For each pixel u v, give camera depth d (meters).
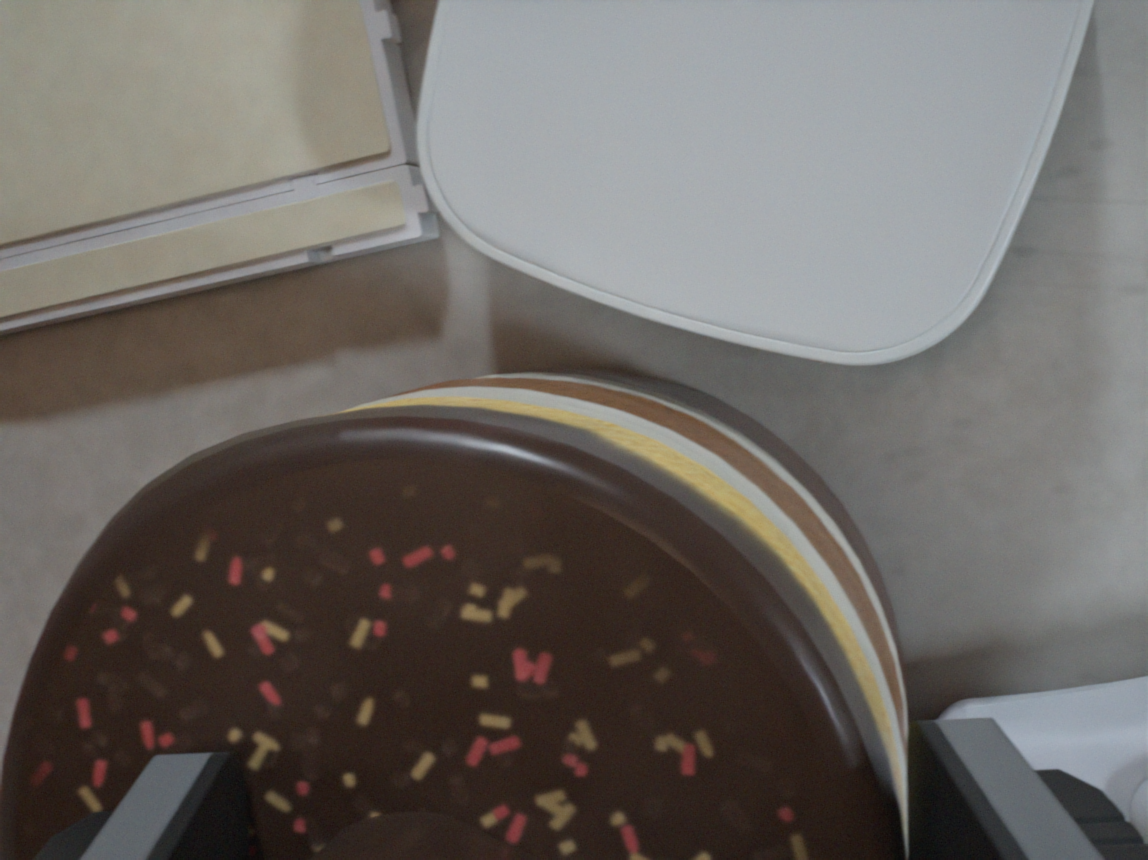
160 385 0.220
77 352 0.222
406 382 0.212
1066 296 0.193
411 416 0.137
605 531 0.131
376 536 0.135
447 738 0.136
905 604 0.201
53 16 0.208
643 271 0.172
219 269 0.207
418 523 0.134
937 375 0.197
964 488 0.198
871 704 0.139
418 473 0.134
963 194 0.164
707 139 0.169
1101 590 0.196
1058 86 0.160
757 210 0.168
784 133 0.167
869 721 0.136
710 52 0.168
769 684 0.130
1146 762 0.179
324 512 0.136
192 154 0.206
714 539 0.131
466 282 0.209
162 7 0.204
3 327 0.215
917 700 0.202
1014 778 0.121
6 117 0.211
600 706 0.133
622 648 0.132
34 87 0.209
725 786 0.131
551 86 0.172
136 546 0.140
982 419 0.197
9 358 0.224
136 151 0.207
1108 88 0.189
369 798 0.138
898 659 0.184
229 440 0.142
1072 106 0.190
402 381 0.212
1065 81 0.160
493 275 0.208
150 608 0.140
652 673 0.132
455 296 0.209
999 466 0.197
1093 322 0.193
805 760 0.130
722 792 0.132
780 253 0.168
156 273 0.209
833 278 0.168
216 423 0.218
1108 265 0.192
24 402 0.224
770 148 0.167
